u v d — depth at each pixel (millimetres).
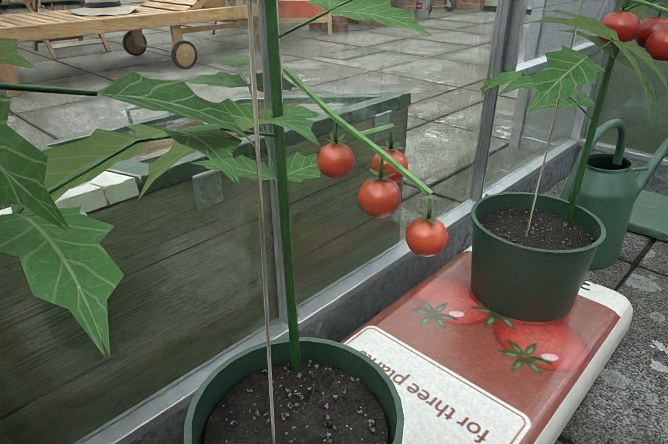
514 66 1067
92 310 178
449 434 657
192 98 253
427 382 736
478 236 854
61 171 303
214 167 517
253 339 791
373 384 563
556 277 798
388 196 316
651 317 1022
